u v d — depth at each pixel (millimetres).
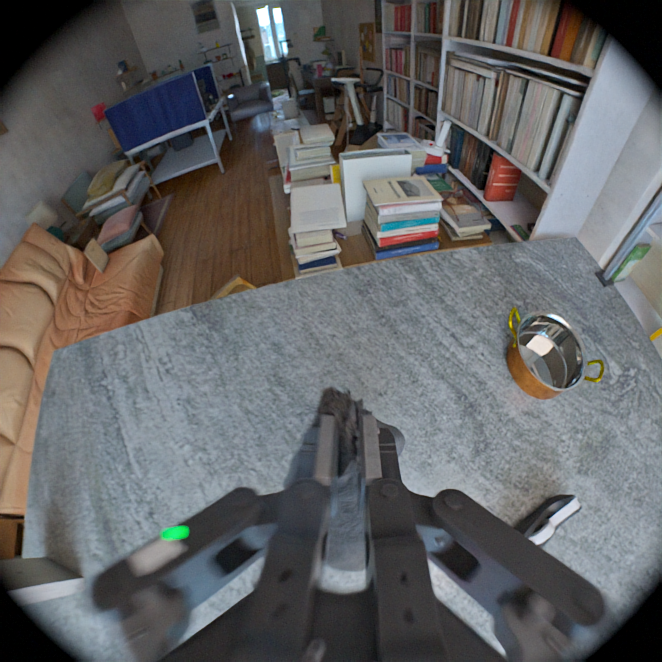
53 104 1575
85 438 544
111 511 451
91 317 1463
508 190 983
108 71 2379
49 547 386
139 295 1606
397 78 1793
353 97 1961
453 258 732
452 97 934
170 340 675
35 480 477
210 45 3517
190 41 3324
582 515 365
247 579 388
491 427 498
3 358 952
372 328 640
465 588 58
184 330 686
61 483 478
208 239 2305
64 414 582
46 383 642
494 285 674
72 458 515
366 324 646
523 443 469
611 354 531
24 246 1222
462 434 499
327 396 122
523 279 678
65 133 1831
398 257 964
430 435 507
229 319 689
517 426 489
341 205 901
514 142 730
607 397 478
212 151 2985
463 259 728
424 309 654
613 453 411
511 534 55
